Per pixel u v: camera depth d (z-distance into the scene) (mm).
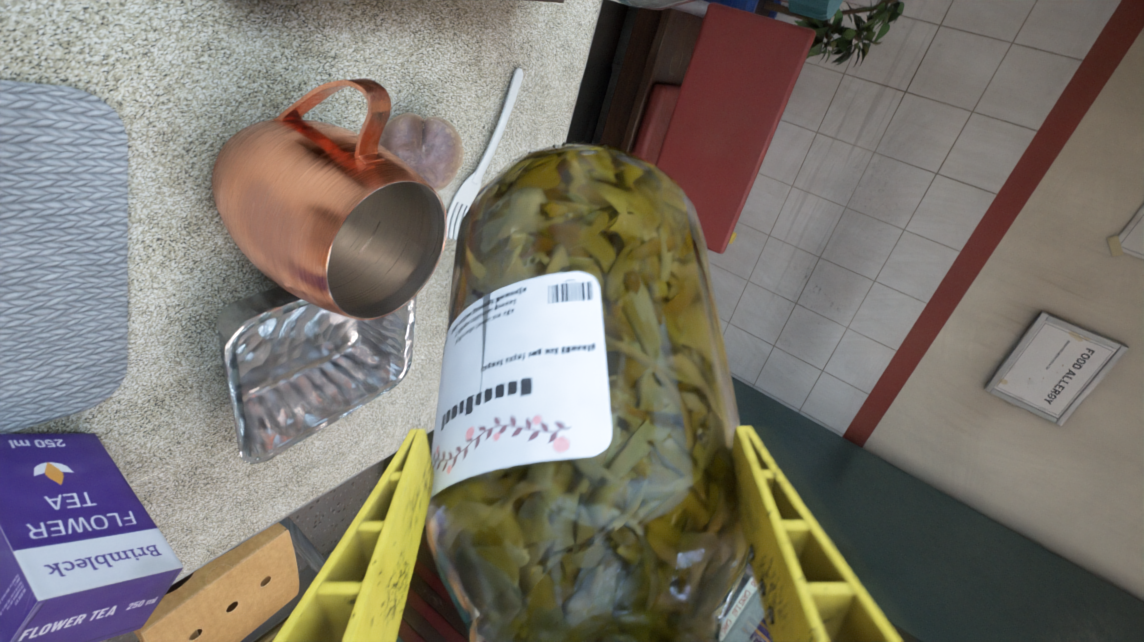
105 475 311
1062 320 1373
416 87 412
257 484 470
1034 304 1404
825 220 1612
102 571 262
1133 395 1348
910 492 1571
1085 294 1347
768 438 1619
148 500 391
